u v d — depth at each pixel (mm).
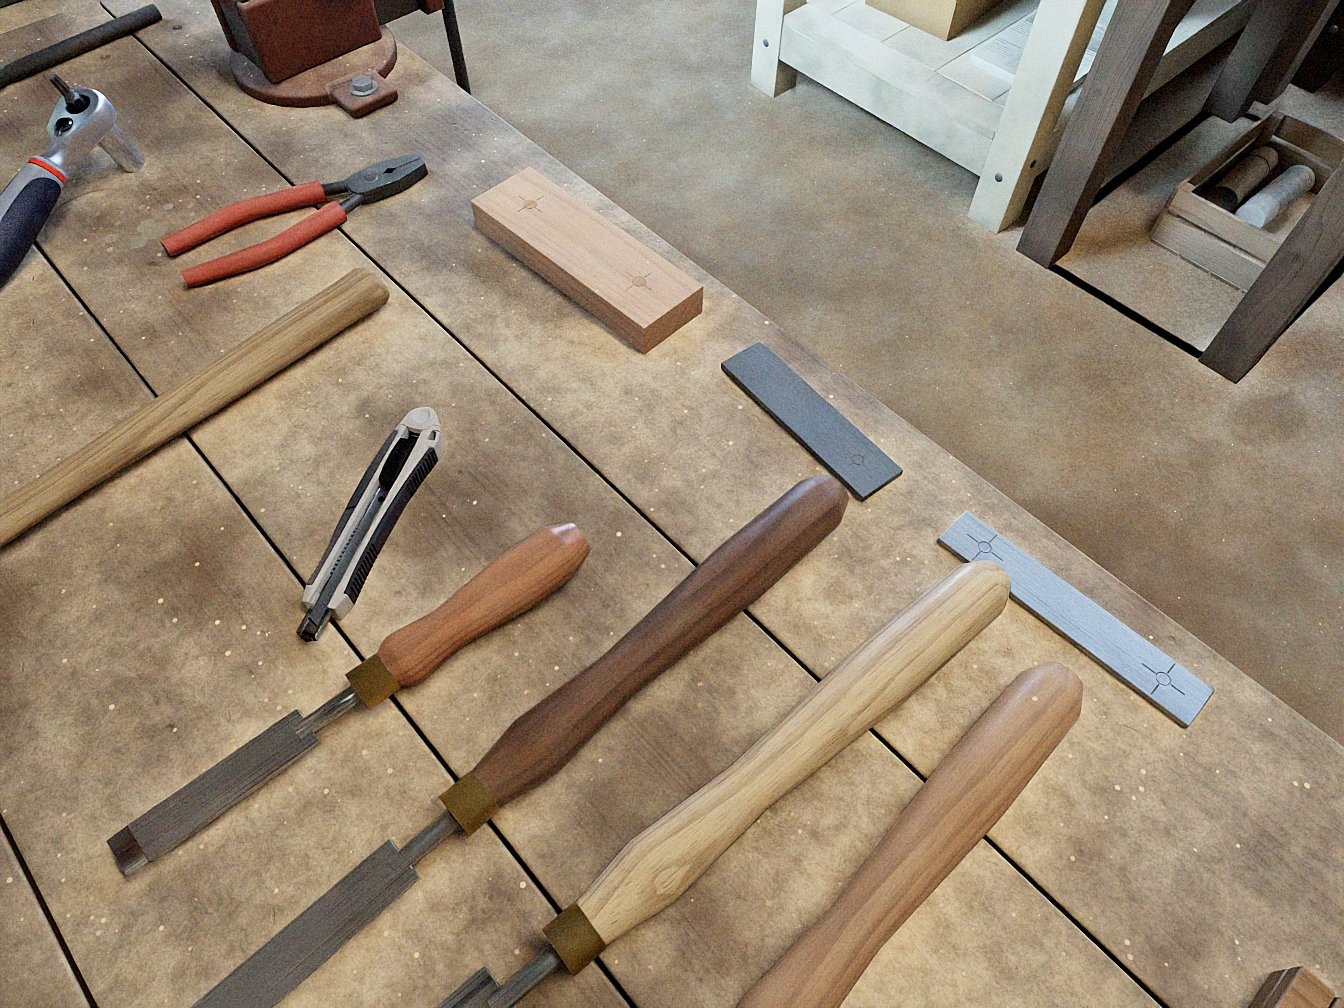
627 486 487
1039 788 400
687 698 421
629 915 349
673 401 519
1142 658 429
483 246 590
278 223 600
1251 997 356
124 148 611
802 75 2237
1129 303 1810
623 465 494
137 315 553
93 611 443
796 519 438
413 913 370
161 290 565
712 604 417
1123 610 448
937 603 414
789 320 1777
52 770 400
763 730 413
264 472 490
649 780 400
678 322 544
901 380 1694
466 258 583
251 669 427
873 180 2016
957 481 490
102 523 471
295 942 348
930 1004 353
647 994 354
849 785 399
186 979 356
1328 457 1603
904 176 2025
